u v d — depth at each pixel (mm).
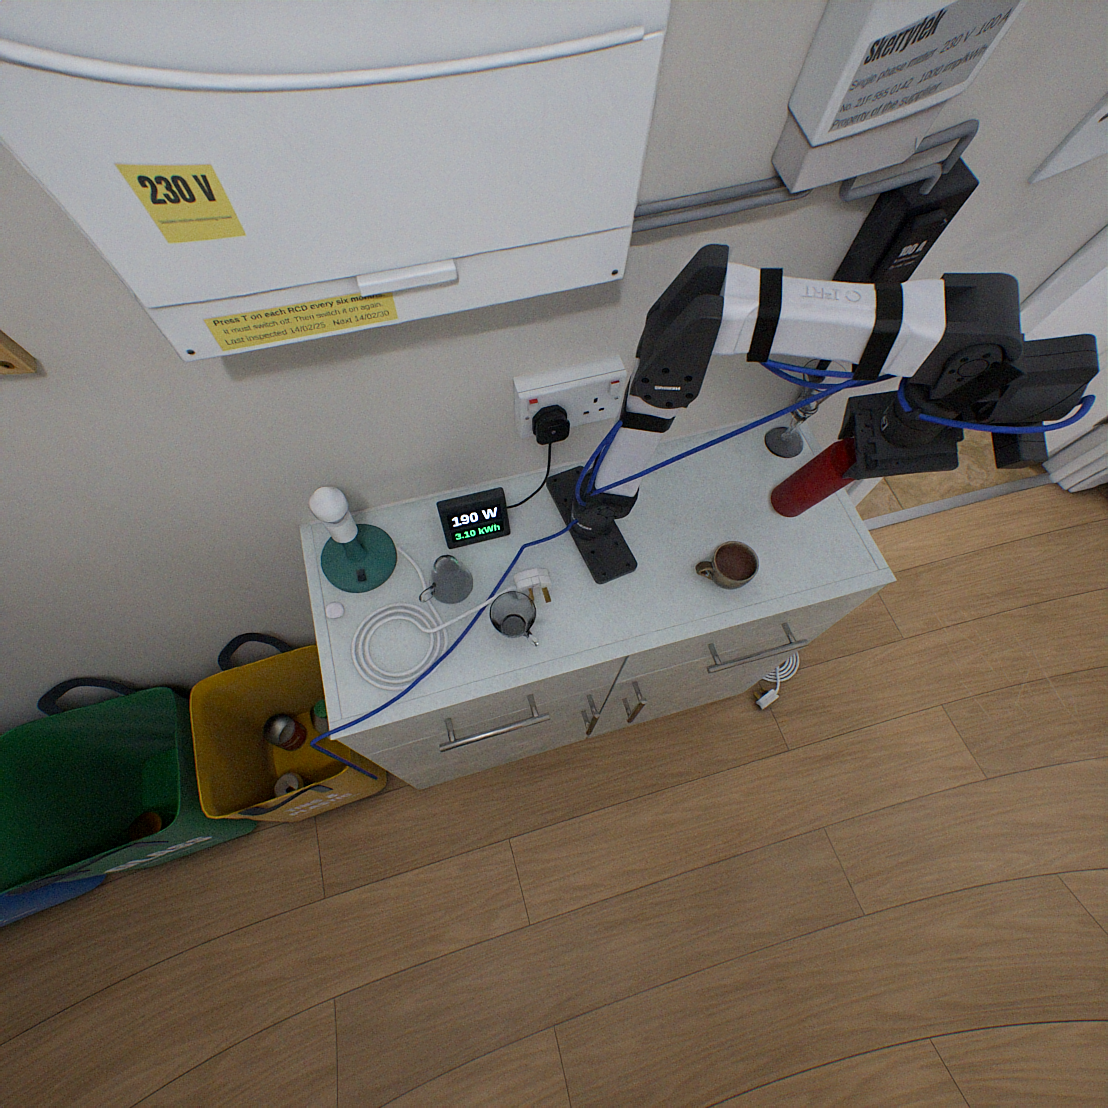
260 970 1430
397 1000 1409
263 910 1475
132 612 1068
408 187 459
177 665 1302
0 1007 1431
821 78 563
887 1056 1408
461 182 466
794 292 550
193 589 1057
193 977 1428
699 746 1649
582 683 992
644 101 456
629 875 1520
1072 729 1698
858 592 969
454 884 1503
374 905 1482
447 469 956
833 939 1479
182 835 1284
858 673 1742
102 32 374
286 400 743
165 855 1417
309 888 1494
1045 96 716
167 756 1606
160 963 1439
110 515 838
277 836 1538
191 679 1386
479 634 904
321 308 531
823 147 597
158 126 398
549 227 520
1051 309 1034
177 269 467
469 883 1505
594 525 922
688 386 613
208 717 1323
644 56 433
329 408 774
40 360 624
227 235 454
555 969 1438
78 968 1443
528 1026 1395
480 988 1420
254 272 483
